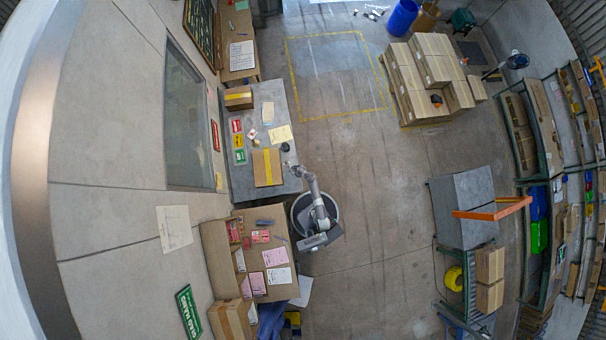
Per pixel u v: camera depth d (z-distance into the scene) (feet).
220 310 3.291
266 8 10.134
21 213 0.748
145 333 1.751
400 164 9.581
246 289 4.543
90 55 1.598
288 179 6.704
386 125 9.796
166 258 2.662
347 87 10.014
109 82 1.967
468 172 7.225
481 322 6.435
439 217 8.478
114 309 1.474
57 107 1.214
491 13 9.136
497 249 6.079
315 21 10.500
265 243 5.999
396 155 9.630
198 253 3.661
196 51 5.101
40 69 0.925
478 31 10.704
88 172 1.599
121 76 2.195
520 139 8.740
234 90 6.537
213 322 3.251
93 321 1.156
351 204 9.372
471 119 9.882
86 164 1.582
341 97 9.949
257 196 6.643
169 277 2.599
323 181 9.491
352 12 10.606
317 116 9.833
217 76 6.973
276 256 5.952
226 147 6.821
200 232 3.922
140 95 2.629
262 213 6.099
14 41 0.915
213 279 3.813
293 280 5.872
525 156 8.587
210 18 6.503
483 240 6.899
